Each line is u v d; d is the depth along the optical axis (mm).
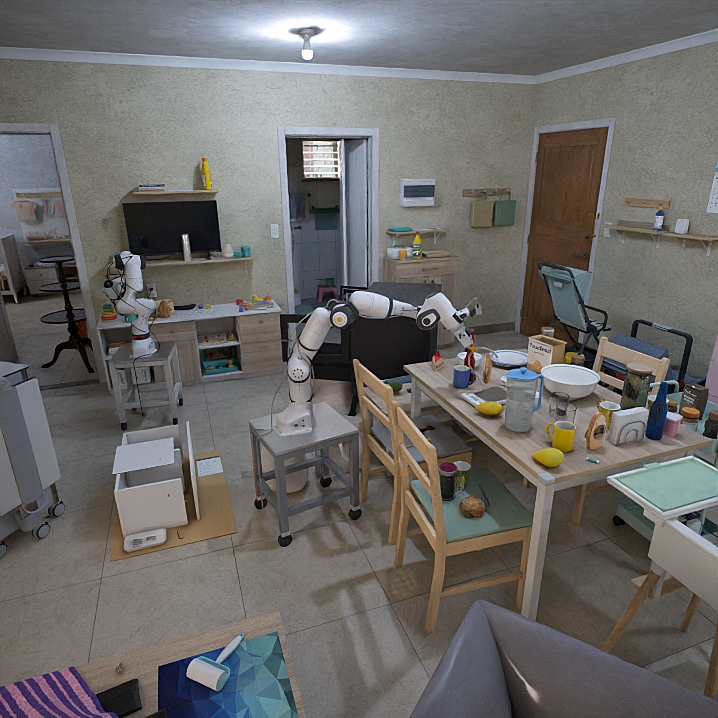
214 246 4403
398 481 2442
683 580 1587
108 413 3997
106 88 3901
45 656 1992
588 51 3945
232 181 4410
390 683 1871
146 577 2375
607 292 4539
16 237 7730
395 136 4757
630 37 3533
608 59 4170
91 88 3870
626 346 3645
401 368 3732
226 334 4702
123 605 2223
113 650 2014
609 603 2202
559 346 2559
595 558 2456
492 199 5303
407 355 3687
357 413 3947
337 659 1966
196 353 4381
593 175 4533
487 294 5657
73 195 4052
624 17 3056
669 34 3465
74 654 1999
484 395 2395
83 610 2200
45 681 1400
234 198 4460
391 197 4932
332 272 7506
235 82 4178
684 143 3700
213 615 2167
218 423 3817
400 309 2445
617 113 4206
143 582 2346
